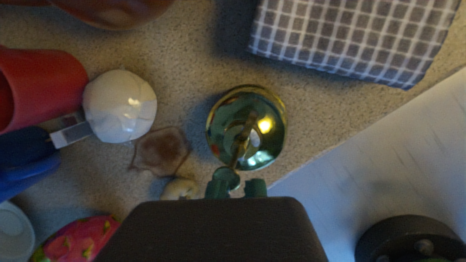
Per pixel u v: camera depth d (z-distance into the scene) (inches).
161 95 12.24
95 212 14.82
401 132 15.63
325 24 7.90
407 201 16.69
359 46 7.85
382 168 16.40
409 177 16.26
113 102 10.23
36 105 9.97
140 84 10.80
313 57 8.29
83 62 12.46
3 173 10.73
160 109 12.44
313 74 10.85
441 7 7.22
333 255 18.65
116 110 10.27
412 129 15.48
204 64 11.51
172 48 11.56
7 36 12.77
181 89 11.99
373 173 16.58
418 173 16.10
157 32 11.48
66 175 14.46
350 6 7.62
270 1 7.72
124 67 12.18
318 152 11.70
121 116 10.37
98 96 10.29
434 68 10.03
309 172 17.29
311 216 18.12
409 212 16.86
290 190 17.87
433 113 15.05
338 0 7.65
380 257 16.02
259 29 8.10
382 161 16.28
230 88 11.60
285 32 8.04
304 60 8.46
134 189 13.93
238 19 10.77
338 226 17.98
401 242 15.61
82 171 14.20
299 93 11.15
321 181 17.32
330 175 17.10
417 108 15.12
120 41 11.87
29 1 9.46
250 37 8.45
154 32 11.50
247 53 11.07
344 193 17.27
